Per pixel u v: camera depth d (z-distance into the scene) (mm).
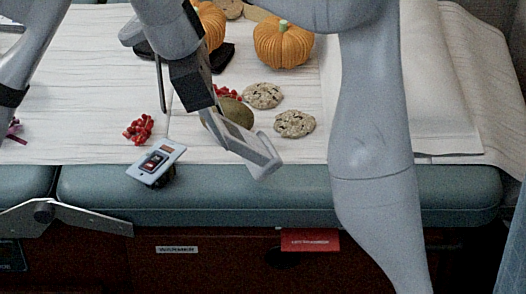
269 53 1671
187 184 1502
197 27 1174
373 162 907
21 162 1549
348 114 929
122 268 1674
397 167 914
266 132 1587
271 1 904
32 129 1612
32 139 1592
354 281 1647
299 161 1529
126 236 1583
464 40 1779
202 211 1504
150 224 1530
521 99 1754
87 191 1501
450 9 1853
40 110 1651
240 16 1857
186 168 1530
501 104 1694
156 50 1188
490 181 1487
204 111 1230
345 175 922
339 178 933
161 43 1168
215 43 1689
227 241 1583
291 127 1574
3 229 1539
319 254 1599
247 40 1793
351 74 940
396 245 933
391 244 933
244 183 1499
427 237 1560
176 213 1509
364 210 922
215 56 1719
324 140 1548
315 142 1564
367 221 925
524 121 1694
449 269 1647
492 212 1500
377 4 885
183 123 1612
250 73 1714
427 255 1591
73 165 1545
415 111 1542
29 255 1657
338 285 1656
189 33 1168
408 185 925
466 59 1730
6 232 1544
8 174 1533
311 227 1539
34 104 1665
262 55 1697
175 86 1185
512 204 1572
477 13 2049
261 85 1664
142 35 1212
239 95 1643
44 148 1575
